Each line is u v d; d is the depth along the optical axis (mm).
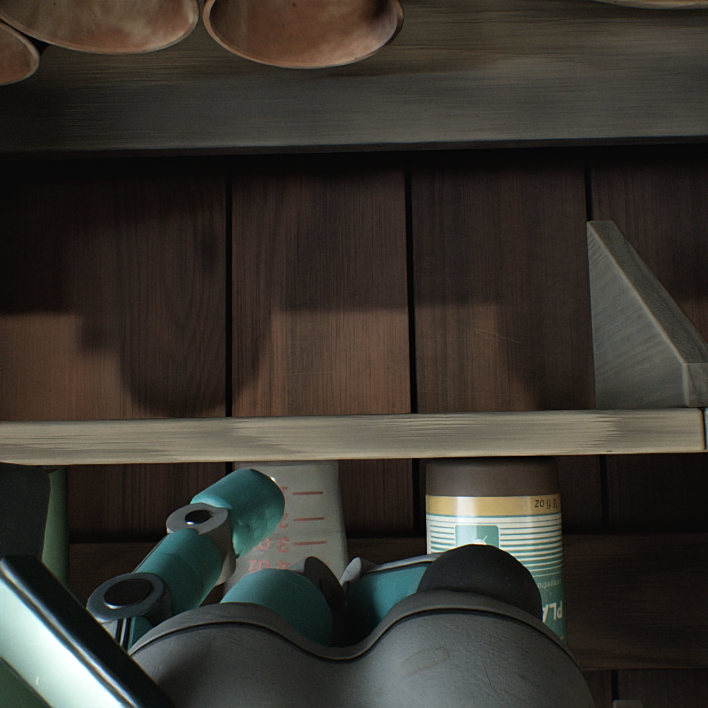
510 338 641
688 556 573
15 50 532
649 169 655
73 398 642
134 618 217
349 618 195
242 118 547
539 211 653
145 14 495
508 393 636
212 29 475
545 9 552
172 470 634
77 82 552
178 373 643
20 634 117
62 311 650
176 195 660
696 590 570
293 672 135
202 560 250
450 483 415
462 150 660
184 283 651
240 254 651
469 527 406
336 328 642
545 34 550
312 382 638
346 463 630
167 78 551
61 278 653
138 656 140
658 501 624
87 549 580
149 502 631
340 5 515
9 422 363
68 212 660
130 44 499
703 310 641
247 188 657
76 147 547
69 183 663
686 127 541
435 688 128
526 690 129
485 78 547
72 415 640
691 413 357
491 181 657
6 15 458
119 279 653
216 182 661
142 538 602
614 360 494
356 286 646
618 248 509
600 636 567
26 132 548
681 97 543
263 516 278
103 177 663
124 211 659
